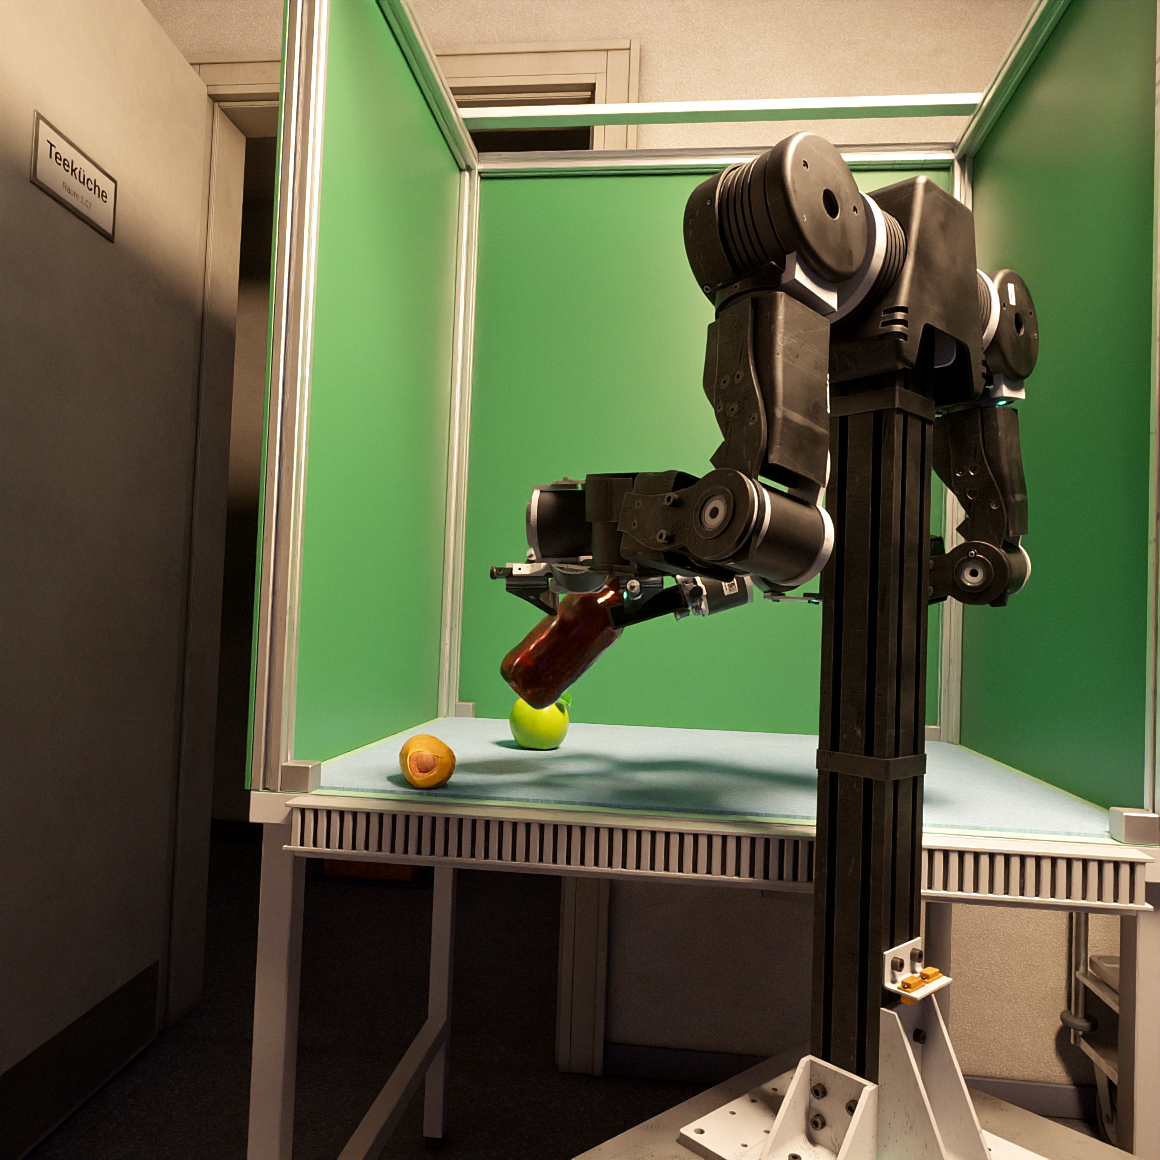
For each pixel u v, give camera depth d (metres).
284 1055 0.859
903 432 0.701
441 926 1.486
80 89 1.445
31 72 1.327
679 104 1.396
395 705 1.291
